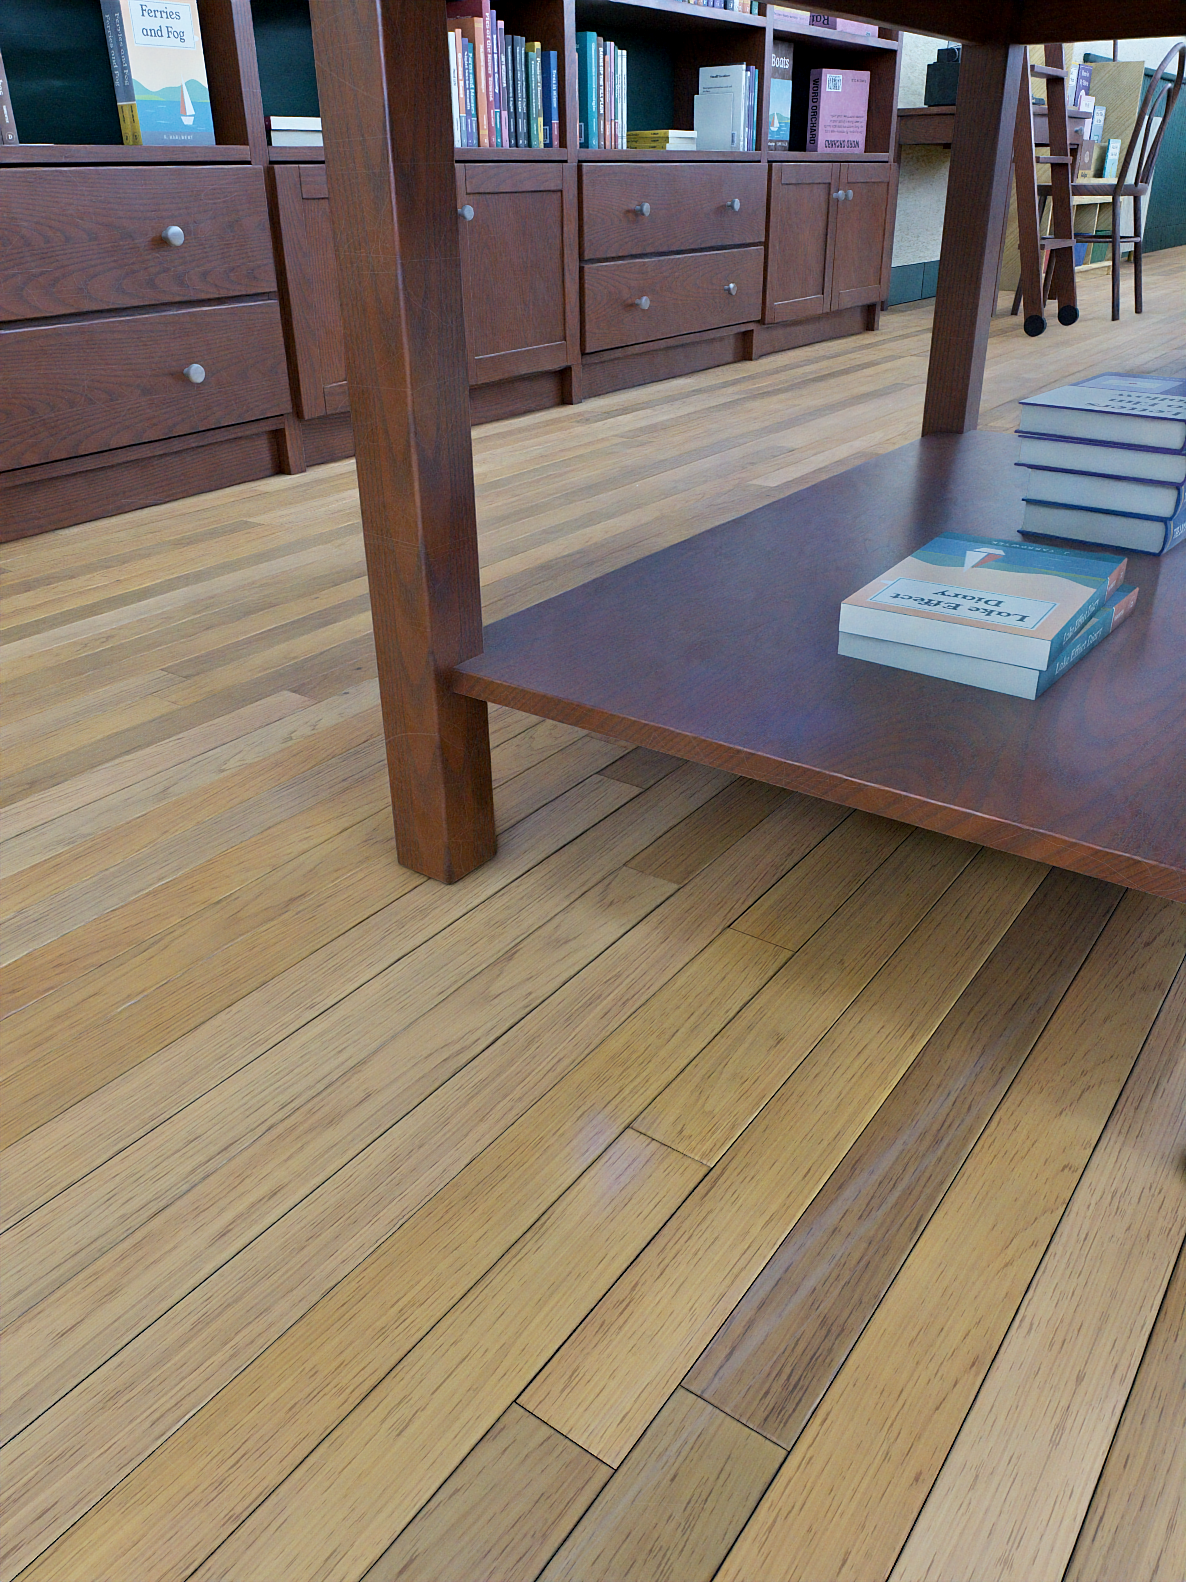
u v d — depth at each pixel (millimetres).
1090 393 1155
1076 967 835
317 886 946
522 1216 643
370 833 1021
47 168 1725
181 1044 775
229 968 849
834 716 785
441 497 817
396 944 873
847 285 3891
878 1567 477
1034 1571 473
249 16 1941
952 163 1493
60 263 1777
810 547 1138
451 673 875
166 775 1128
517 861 976
